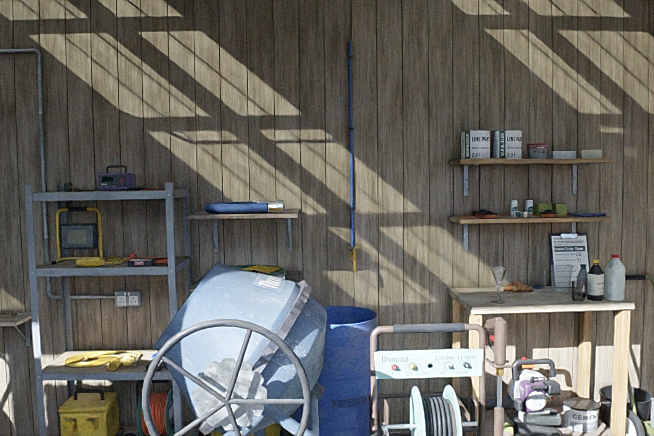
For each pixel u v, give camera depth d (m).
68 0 3.165
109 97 3.210
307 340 1.939
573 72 3.284
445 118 3.279
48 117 3.205
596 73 3.289
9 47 3.172
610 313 3.392
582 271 3.039
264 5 3.202
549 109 3.295
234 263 3.297
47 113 3.204
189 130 3.238
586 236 3.336
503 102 3.283
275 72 3.231
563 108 3.296
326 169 3.277
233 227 3.283
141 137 3.230
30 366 3.300
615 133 3.318
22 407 3.316
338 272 3.320
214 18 3.198
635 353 3.414
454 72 3.262
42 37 3.173
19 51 3.156
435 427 1.902
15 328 3.283
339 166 3.278
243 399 1.617
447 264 3.338
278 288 2.039
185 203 3.232
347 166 3.279
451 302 3.314
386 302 3.342
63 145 3.219
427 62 3.253
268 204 2.801
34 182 3.228
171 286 2.863
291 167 3.271
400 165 3.290
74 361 3.038
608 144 3.321
